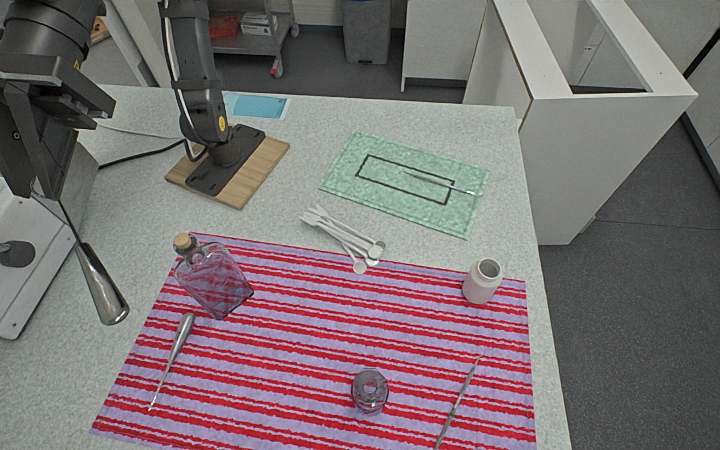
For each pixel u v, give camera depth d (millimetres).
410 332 591
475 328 592
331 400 540
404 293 627
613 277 1602
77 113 341
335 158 802
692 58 1948
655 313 1512
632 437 1277
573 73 2088
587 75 2088
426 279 640
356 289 633
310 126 858
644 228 1733
